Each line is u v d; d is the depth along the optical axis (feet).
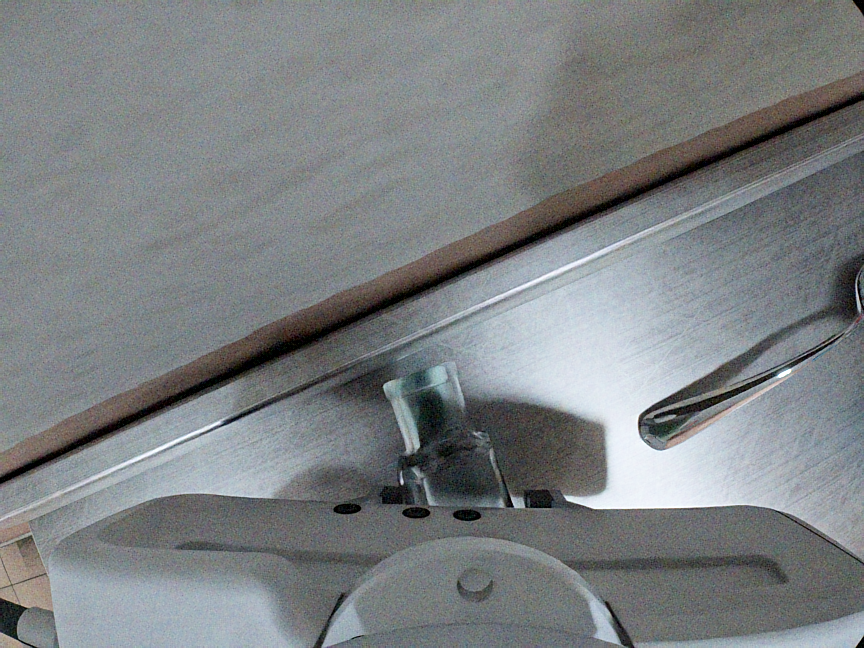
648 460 0.685
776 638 0.226
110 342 0.302
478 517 0.428
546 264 0.524
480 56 0.179
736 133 0.489
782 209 0.703
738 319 0.693
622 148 0.376
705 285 0.701
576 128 0.293
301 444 0.722
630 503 0.681
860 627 0.216
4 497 0.546
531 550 0.277
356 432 0.718
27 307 0.205
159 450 0.537
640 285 0.708
